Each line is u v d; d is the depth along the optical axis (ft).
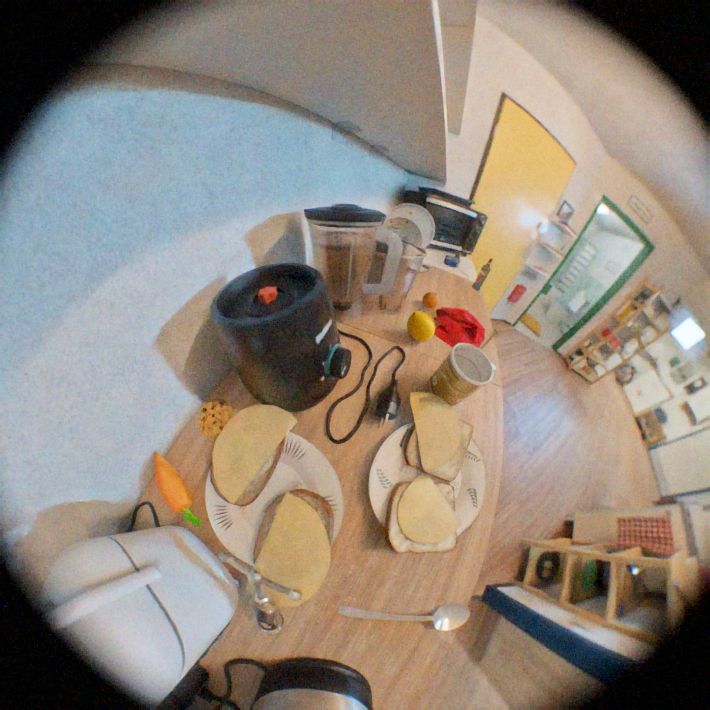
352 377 1.028
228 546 0.357
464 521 0.529
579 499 1.971
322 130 0.566
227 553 0.268
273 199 0.683
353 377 1.028
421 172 1.956
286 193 0.729
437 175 1.865
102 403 0.234
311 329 0.575
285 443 0.711
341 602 0.306
